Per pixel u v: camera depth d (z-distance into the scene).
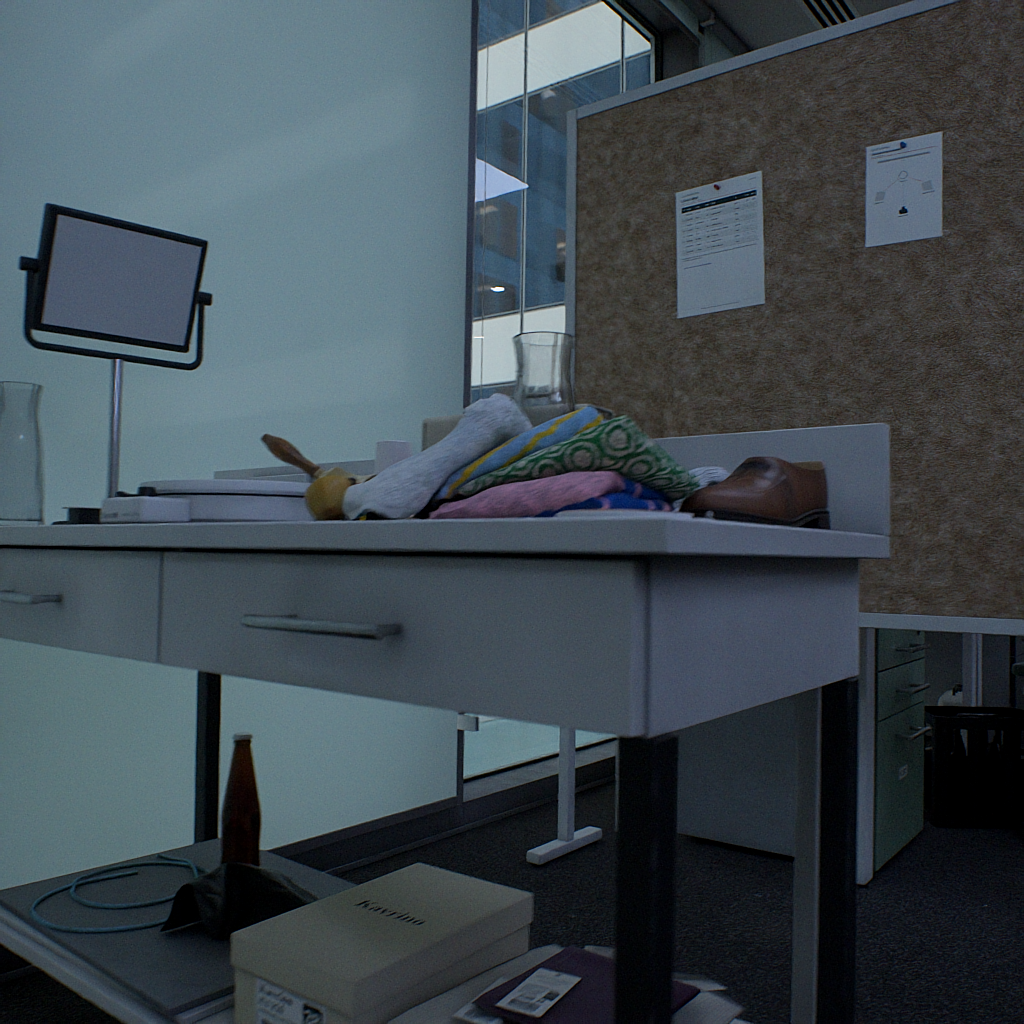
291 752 1.938
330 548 0.789
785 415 1.945
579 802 2.713
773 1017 1.429
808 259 1.929
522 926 1.117
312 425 2.000
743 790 2.243
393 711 2.178
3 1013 1.382
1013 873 2.098
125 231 1.415
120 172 1.652
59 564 1.101
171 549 1.584
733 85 2.052
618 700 0.620
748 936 1.747
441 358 2.334
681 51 3.599
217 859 1.489
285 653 0.834
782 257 1.965
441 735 2.309
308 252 1.998
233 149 1.847
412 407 2.248
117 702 1.633
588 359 2.258
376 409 2.153
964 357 1.732
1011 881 2.044
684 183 2.118
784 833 2.175
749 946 1.701
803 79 1.952
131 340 1.475
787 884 2.034
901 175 1.817
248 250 1.874
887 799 2.113
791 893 1.978
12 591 1.173
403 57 2.241
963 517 1.721
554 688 0.652
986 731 2.639
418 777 2.241
